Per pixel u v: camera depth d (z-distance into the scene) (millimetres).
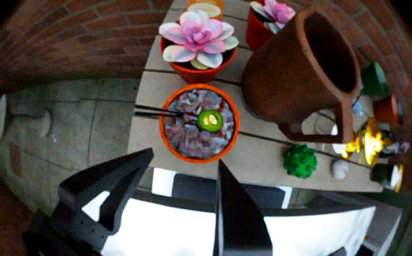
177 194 761
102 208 85
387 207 420
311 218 244
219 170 94
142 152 106
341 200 464
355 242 280
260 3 165
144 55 609
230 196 69
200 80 209
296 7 203
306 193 1096
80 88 895
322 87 91
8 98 714
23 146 849
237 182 81
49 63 493
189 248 228
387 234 277
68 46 400
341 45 88
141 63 699
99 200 212
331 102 98
